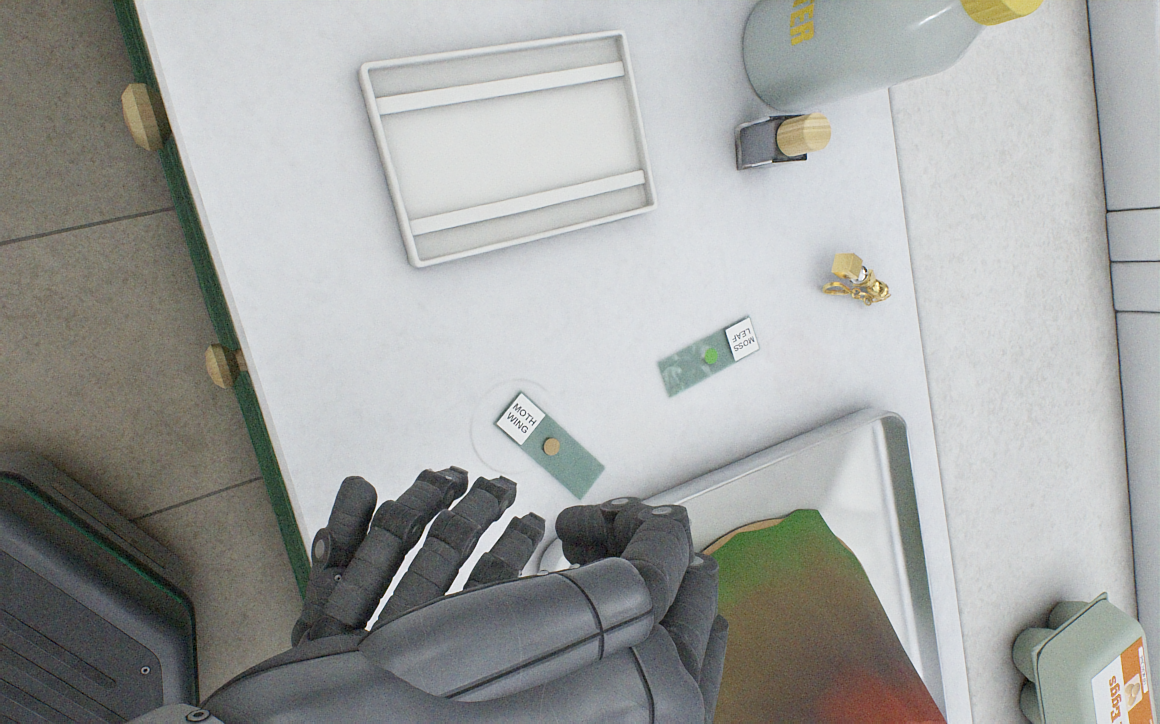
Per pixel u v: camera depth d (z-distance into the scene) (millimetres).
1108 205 703
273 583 995
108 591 697
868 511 577
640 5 461
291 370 393
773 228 519
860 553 577
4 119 828
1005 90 635
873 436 573
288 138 383
